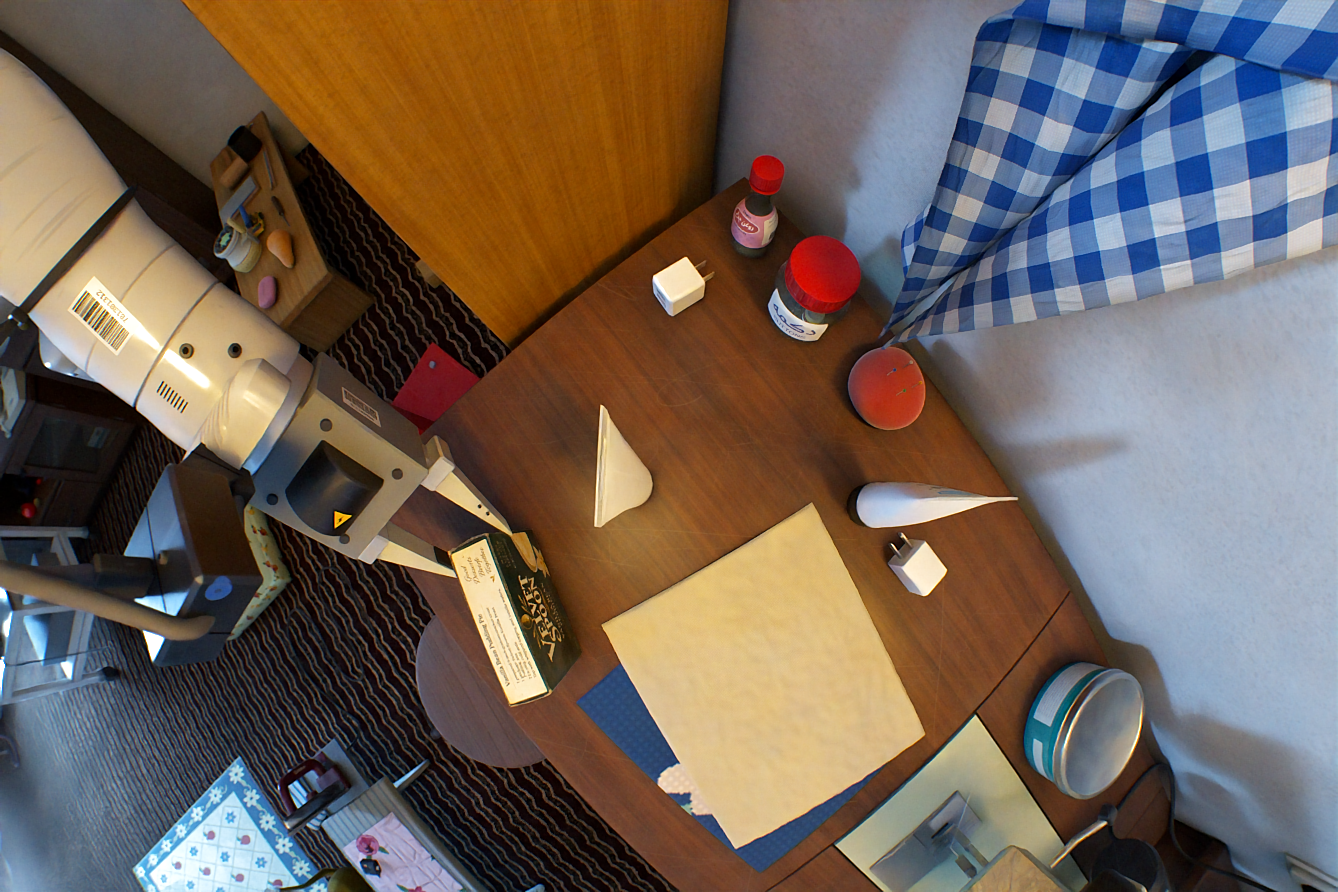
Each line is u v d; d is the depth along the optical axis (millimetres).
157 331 108
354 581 1095
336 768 818
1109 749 275
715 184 500
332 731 1033
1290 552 133
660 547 363
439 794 1015
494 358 1173
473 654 351
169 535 79
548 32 202
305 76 131
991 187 160
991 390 343
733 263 394
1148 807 311
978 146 150
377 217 1243
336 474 178
